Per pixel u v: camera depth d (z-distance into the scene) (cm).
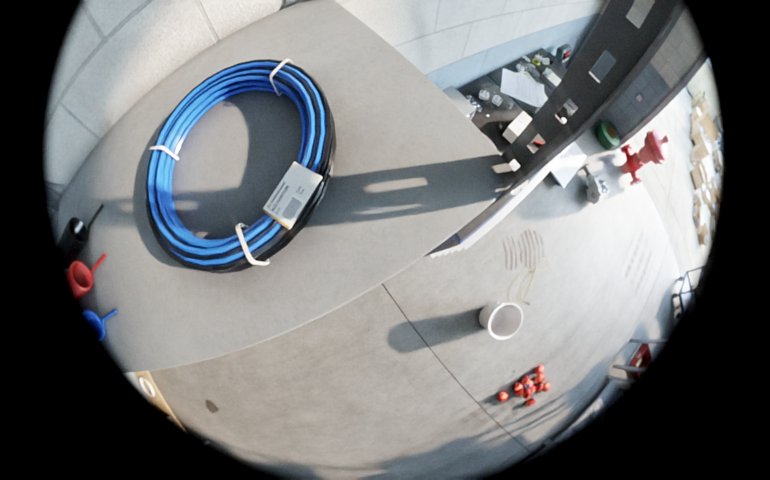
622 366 73.4
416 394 113.9
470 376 118.8
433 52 80.2
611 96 9.3
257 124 25.6
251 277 17.8
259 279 17.8
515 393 101.0
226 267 15.2
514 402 98.0
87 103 19.4
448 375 121.2
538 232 172.1
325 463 67.1
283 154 23.7
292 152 23.8
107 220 18.4
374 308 150.2
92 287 12.1
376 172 22.7
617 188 185.6
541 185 192.2
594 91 11.0
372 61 30.0
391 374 123.9
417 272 162.7
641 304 113.9
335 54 30.9
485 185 22.0
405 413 104.4
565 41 159.9
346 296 17.5
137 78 27.5
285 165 23.1
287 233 17.8
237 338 14.7
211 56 33.1
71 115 16.3
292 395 109.4
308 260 18.9
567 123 14.4
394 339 138.4
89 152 24.6
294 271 18.4
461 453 72.3
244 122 25.8
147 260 17.0
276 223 17.2
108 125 26.8
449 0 61.9
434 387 116.4
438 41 76.4
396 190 21.9
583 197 184.1
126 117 28.0
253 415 90.6
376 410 106.4
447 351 131.8
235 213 20.6
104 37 16.0
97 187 20.7
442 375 121.6
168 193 20.4
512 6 79.7
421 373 123.6
